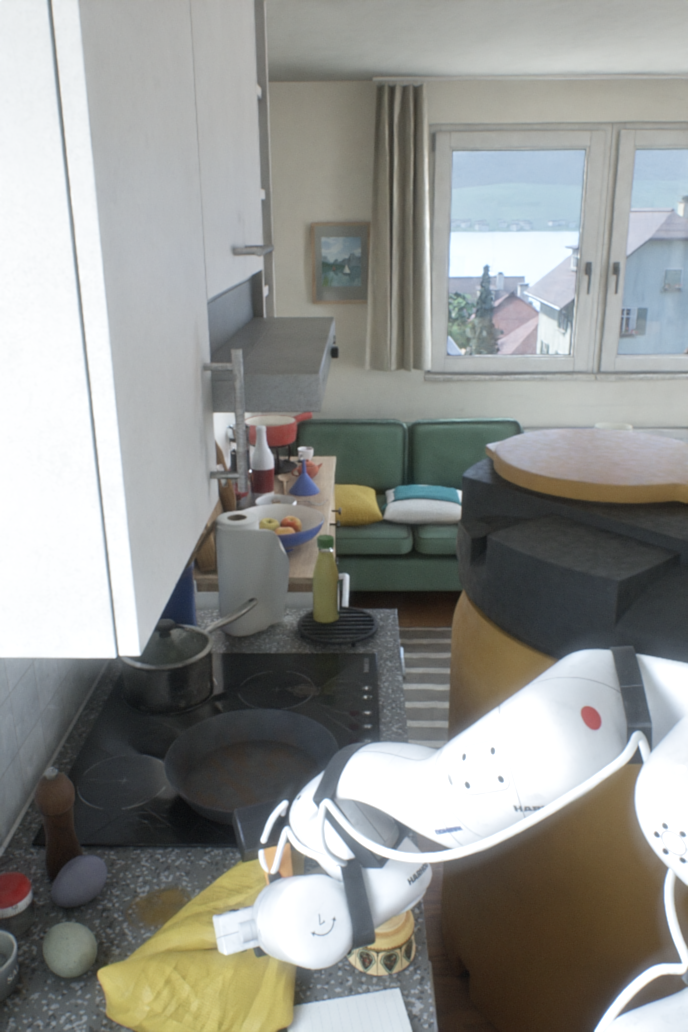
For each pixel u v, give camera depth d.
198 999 0.957
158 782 1.407
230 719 1.509
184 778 1.404
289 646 1.860
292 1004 0.990
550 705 0.604
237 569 1.852
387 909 0.754
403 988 1.033
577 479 1.807
